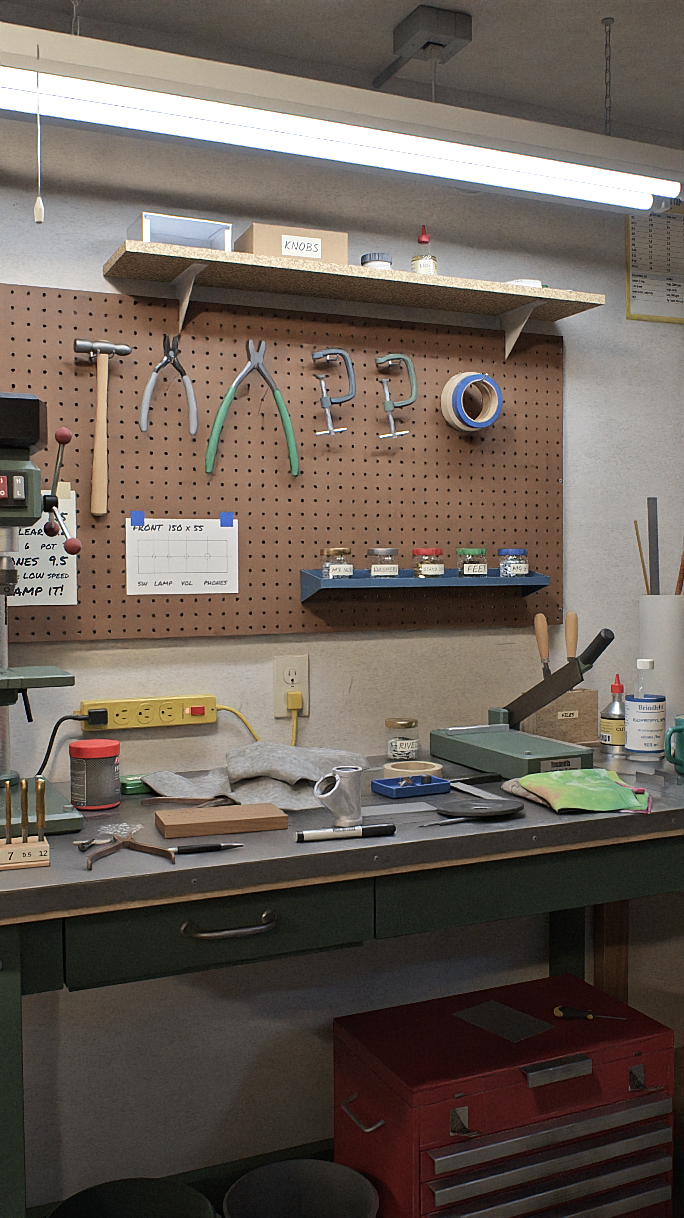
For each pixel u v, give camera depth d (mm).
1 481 1514
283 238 1893
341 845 1460
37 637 1863
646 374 2397
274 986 2085
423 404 2149
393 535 2131
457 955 2247
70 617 1884
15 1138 1307
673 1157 2009
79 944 1369
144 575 1933
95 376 1889
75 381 1875
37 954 1349
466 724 2239
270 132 1688
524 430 2246
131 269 1868
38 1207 1847
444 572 2177
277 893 1476
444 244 2184
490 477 2216
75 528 1881
